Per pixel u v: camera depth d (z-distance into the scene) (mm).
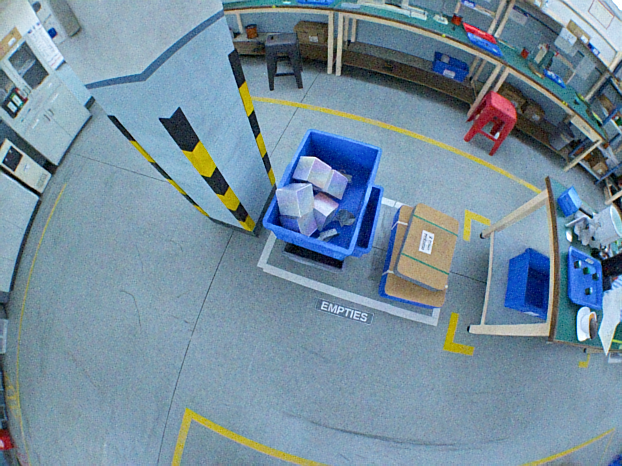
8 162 1106
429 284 1093
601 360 938
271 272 1411
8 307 1211
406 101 1918
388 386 1162
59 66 1397
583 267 611
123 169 1752
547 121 1797
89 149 1919
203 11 415
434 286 1089
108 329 1263
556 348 1107
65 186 1758
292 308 1338
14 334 1102
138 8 249
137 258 1454
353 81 2018
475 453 912
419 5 1480
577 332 509
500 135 1490
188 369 1202
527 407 977
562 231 676
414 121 1824
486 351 1185
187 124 580
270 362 1230
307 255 1442
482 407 1046
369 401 1135
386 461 974
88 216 1597
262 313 1330
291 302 1350
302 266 1423
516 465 775
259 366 1222
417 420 1068
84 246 1495
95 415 986
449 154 1702
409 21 1270
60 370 1080
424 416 1073
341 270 1209
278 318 1319
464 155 1701
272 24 2179
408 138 1753
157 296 1361
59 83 1388
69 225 1576
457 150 1718
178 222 1542
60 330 1218
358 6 1335
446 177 1624
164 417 1068
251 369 1215
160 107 471
